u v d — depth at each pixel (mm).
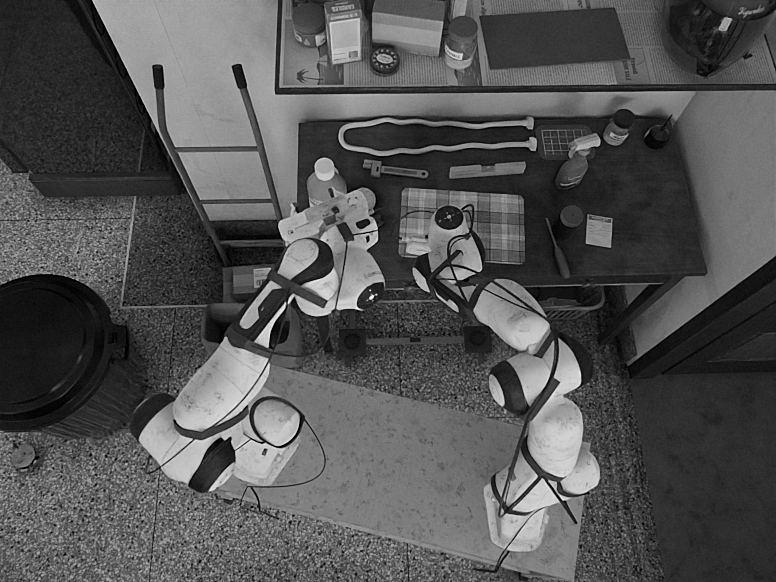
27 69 2087
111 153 2527
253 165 2293
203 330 2330
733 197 1817
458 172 1951
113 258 2697
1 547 2266
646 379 2567
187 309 2621
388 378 2537
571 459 1349
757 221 1709
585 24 1583
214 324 2474
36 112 2284
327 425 1880
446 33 1563
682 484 2417
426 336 2608
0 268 2664
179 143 2156
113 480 2362
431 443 1869
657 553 2322
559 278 1880
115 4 1614
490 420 1899
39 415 1934
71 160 2560
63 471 2368
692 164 2039
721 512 2383
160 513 2324
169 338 2572
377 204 1939
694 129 2022
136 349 2551
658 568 2304
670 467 2439
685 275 1893
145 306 2620
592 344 2616
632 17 1600
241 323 1177
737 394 2555
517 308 1319
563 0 1615
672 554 2323
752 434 2496
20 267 2668
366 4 1559
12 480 2351
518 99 2010
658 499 2394
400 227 1910
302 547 2295
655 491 2404
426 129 2048
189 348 2559
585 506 2376
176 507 2333
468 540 1772
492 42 1553
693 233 1934
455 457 1856
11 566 2244
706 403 2537
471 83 1508
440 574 2275
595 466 1487
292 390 1916
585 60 1540
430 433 1880
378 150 2012
